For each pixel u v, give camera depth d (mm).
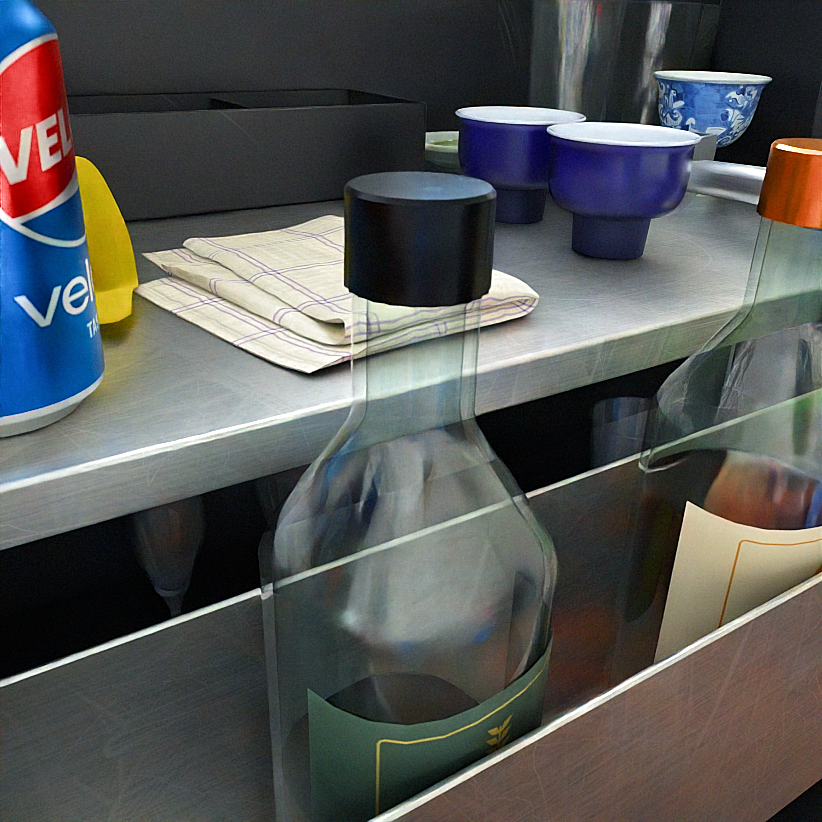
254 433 254
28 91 208
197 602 697
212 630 270
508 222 502
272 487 778
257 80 624
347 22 646
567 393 964
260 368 292
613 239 428
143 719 268
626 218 414
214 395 271
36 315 226
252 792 310
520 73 755
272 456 261
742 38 607
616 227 425
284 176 521
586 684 419
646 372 1034
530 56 754
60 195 225
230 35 601
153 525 722
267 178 516
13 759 246
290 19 620
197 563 745
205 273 362
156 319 334
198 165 489
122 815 279
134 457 235
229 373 287
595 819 263
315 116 518
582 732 236
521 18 733
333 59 651
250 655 283
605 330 338
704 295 385
